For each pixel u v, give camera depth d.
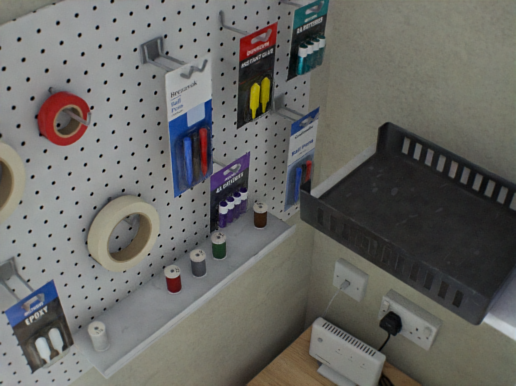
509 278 0.791
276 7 0.924
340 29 1.100
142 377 1.170
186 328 1.211
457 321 1.255
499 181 0.939
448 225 0.937
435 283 0.802
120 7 0.702
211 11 0.822
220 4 0.828
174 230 0.992
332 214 0.885
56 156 0.734
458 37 0.935
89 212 0.823
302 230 1.403
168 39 0.786
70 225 0.806
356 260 1.399
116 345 0.900
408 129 1.105
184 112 0.770
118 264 0.862
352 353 1.353
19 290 0.784
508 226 0.935
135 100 0.793
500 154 0.985
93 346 0.897
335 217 0.951
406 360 1.449
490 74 0.926
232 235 1.084
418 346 1.390
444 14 0.932
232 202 0.942
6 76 0.626
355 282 1.405
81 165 0.773
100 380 1.064
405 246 0.903
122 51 0.737
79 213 0.809
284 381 1.432
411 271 0.864
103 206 0.839
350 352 1.356
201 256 0.983
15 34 0.610
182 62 0.756
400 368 1.483
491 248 0.898
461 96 0.987
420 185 1.011
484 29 0.894
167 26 0.774
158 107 0.833
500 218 0.949
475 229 0.930
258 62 0.838
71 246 0.825
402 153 1.057
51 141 0.680
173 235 0.996
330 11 1.079
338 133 1.240
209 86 0.782
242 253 1.050
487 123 0.975
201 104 0.788
